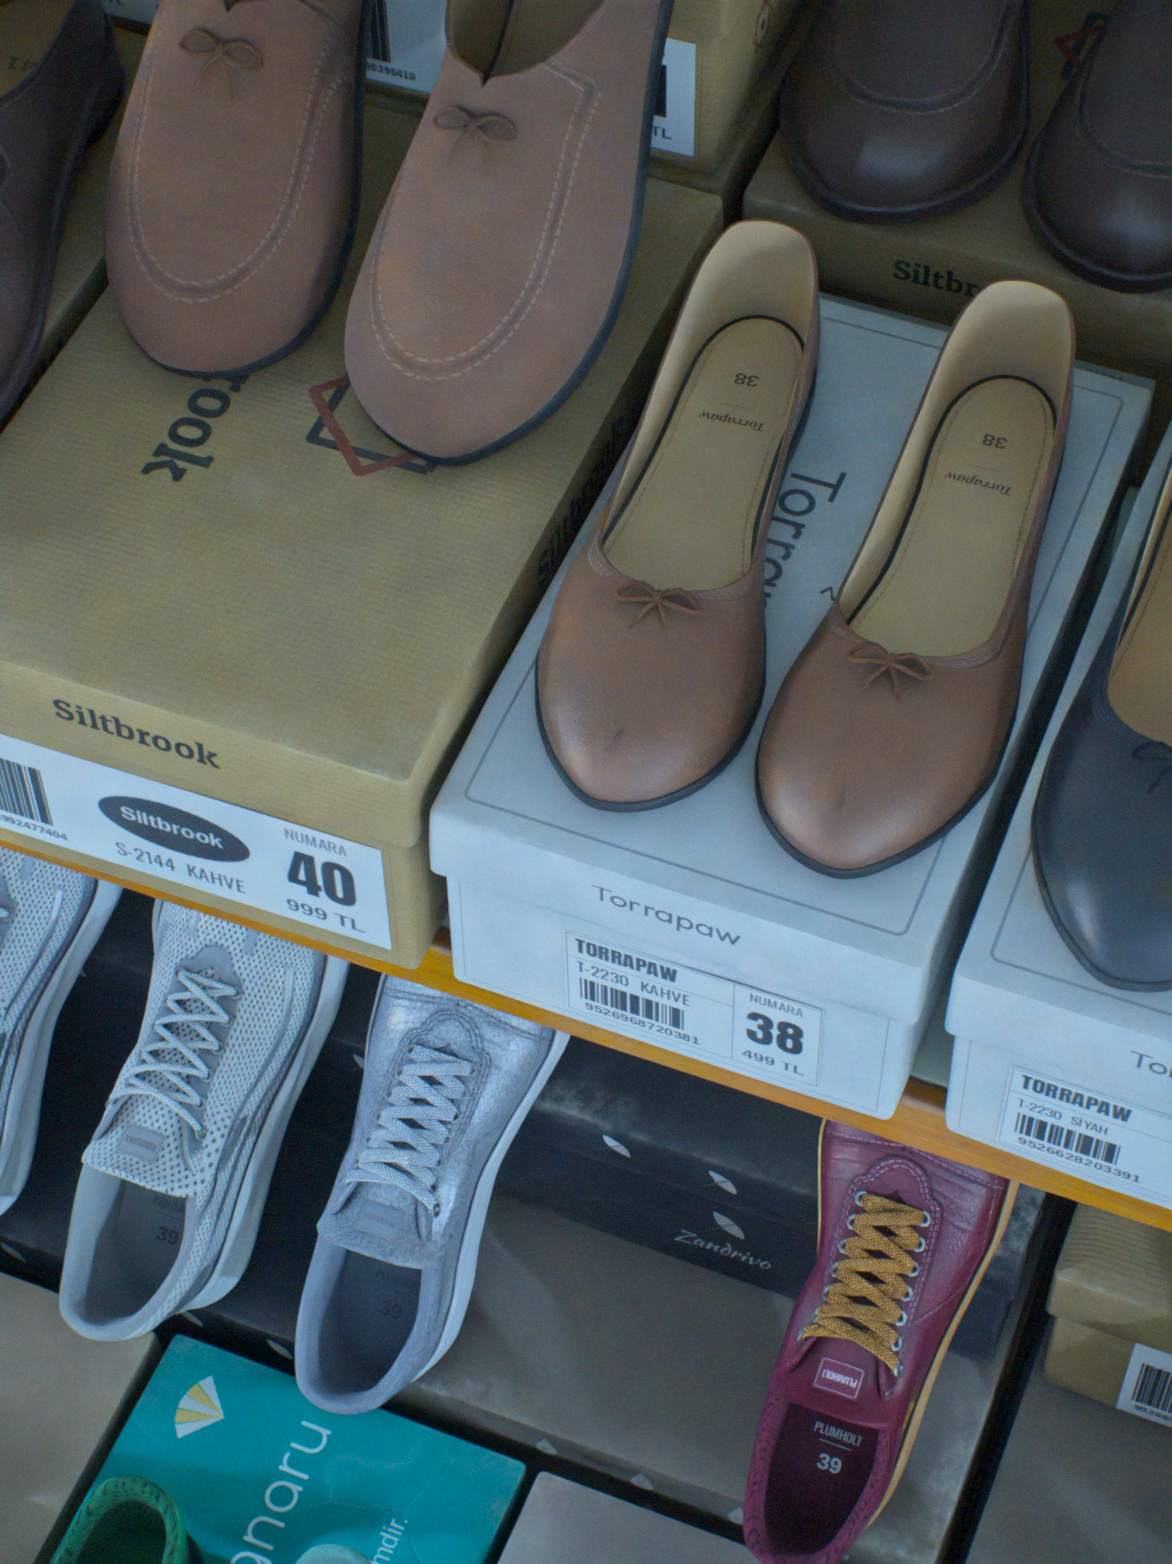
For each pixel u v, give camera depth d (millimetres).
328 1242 1466
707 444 1147
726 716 1048
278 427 1145
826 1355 1390
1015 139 1255
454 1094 1449
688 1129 1500
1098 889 992
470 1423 1551
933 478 1136
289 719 1053
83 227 1217
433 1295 1461
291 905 1131
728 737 1050
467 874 1068
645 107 1125
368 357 1110
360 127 1159
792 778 1024
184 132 1117
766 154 1266
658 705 1037
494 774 1059
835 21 1248
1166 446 1161
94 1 1217
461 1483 1498
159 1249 1541
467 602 1088
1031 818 1042
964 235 1232
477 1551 1476
